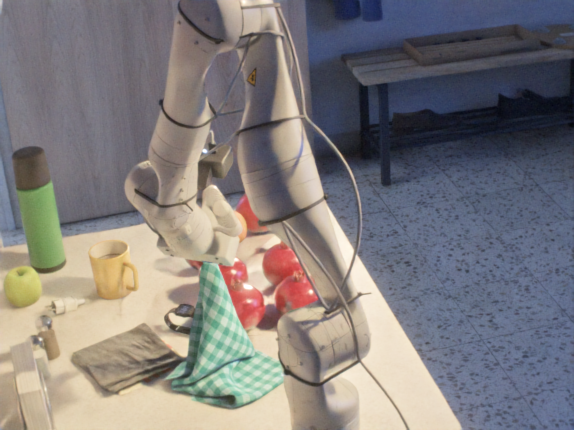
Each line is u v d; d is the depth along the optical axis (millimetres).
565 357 3040
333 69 4223
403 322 3272
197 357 1789
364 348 1329
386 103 3969
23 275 2069
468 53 4003
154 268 2197
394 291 3436
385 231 3797
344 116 4324
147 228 2357
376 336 1925
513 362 3041
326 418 1341
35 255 2183
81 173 3933
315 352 1290
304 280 1948
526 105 4250
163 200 1451
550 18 4344
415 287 3449
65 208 3976
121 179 3987
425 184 4110
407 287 3452
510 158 4270
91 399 1806
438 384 2977
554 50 4067
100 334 1987
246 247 2251
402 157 4343
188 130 1385
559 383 2932
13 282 2057
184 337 1962
